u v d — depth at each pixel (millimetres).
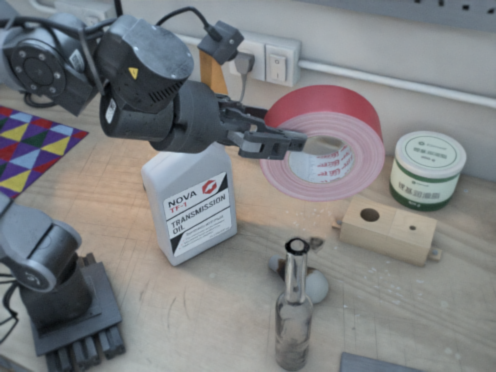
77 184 1037
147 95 418
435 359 737
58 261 676
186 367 739
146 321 797
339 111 543
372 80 962
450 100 940
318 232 922
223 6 1024
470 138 973
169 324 792
